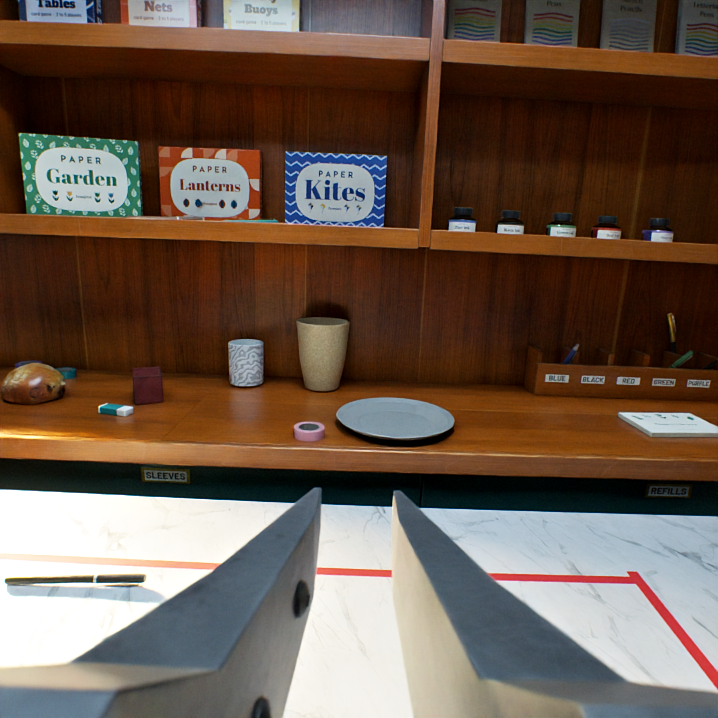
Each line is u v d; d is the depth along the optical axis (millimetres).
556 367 1065
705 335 1129
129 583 532
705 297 1108
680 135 1027
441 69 862
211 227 871
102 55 853
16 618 477
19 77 971
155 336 1112
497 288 1098
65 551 582
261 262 1077
